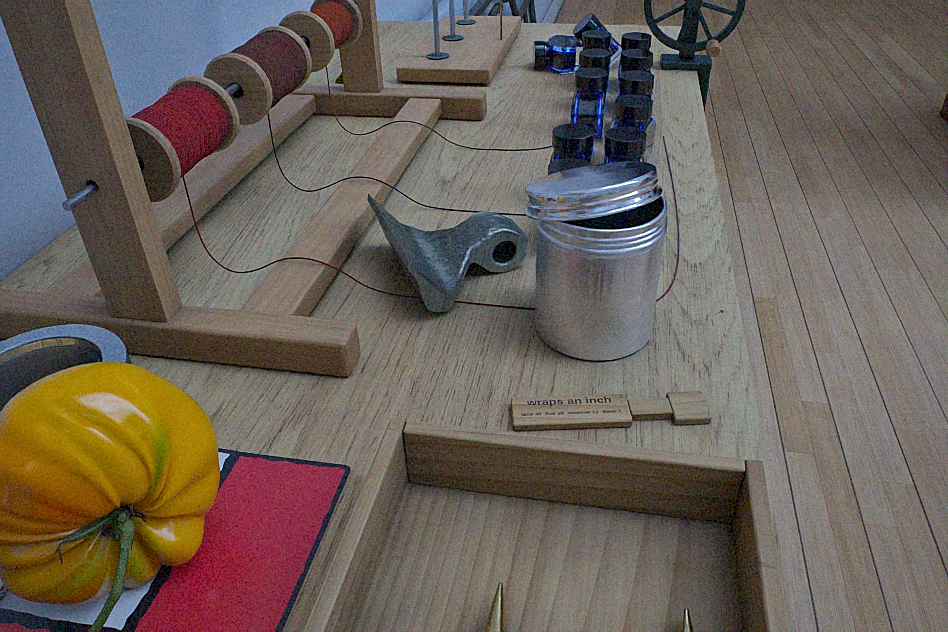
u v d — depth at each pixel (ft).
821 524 4.630
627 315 1.544
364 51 2.789
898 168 9.018
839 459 5.081
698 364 1.590
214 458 1.149
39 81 1.321
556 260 1.509
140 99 2.505
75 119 1.354
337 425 1.468
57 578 1.044
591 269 1.473
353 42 2.604
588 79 2.568
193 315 1.632
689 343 1.652
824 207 8.205
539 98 3.052
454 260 1.846
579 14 16.054
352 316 1.781
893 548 4.456
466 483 1.284
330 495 1.314
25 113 2.012
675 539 1.196
